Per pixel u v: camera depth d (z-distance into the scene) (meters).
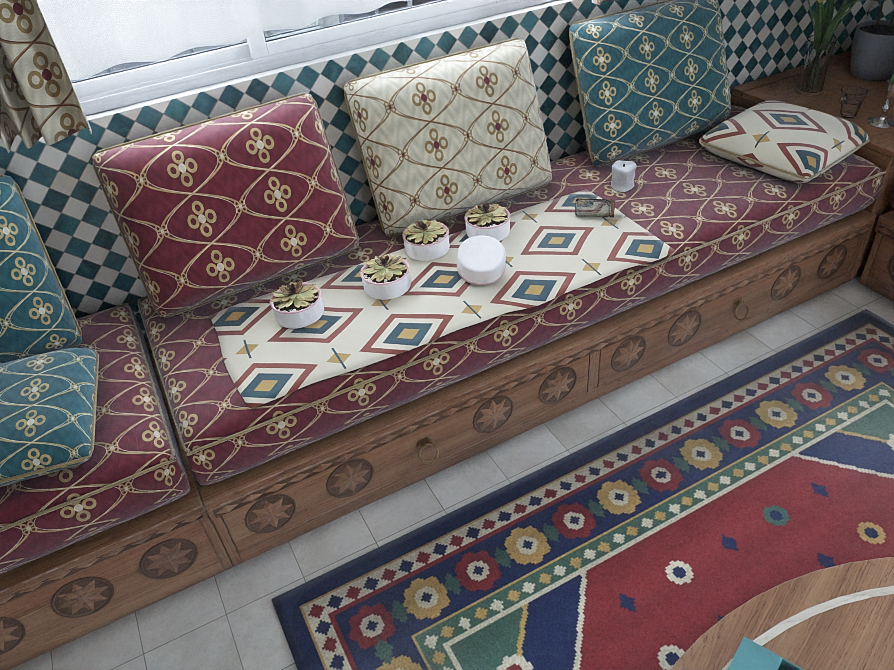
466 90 2.002
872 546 1.731
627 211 2.114
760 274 2.210
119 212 1.762
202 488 1.684
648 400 2.174
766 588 1.671
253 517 1.772
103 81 1.764
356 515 1.932
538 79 2.278
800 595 1.066
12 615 1.582
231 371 1.703
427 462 1.921
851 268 2.502
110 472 1.513
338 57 1.939
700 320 2.226
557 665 1.572
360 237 2.121
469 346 1.790
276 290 1.944
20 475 1.423
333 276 1.966
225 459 1.611
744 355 2.292
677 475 1.943
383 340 1.744
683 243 2.002
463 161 2.041
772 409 2.098
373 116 1.936
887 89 2.304
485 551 1.809
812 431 2.022
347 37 1.955
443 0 2.032
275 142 1.830
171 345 1.816
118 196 1.740
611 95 2.208
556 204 2.164
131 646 1.690
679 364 2.284
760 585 1.678
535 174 2.168
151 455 1.542
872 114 2.433
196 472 1.592
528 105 2.100
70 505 1.488
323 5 1.826
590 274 1.896
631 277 1.946
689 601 1.662
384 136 1.952
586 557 1.773
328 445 1.758
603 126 2.241
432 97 1.968
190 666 1.641
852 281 2.540
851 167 2.238
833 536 1.761
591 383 2.139
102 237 1.903
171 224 1.772
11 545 1.466
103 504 1.521
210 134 1.785
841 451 1.960
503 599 1.704
